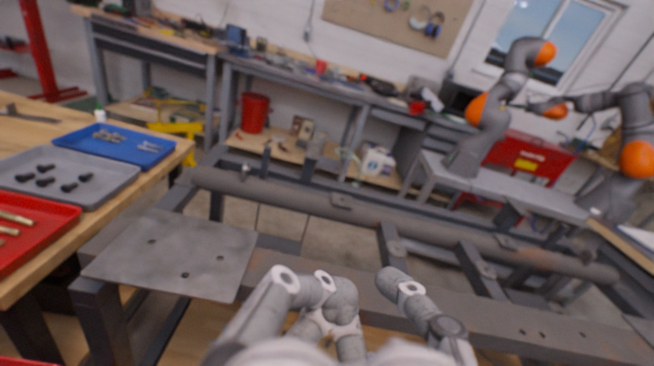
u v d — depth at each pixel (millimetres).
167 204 698
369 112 2110
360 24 2366
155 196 1761
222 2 2331
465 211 2849
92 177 707
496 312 618
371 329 1143
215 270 501
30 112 886
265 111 2467
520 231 1132
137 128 989
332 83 1991
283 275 131
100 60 2029
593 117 2616
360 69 2578
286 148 2411
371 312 530
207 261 513
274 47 2481
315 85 1947
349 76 2391
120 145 864
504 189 1627
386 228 818
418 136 2315
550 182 2512
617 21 2343
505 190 1617
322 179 1040
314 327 151
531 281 1878
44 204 566
